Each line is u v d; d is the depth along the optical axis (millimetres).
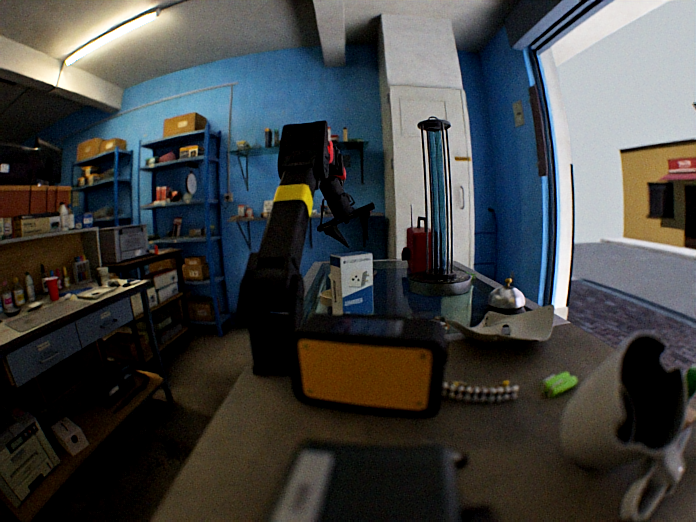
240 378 350
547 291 2027
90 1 950
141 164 2749
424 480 123
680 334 1478
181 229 2842
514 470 170
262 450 221
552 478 146
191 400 1581
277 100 2687
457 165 2170
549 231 1995
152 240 2606
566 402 238
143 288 1412
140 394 1253
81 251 1401
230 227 2842
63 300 954
